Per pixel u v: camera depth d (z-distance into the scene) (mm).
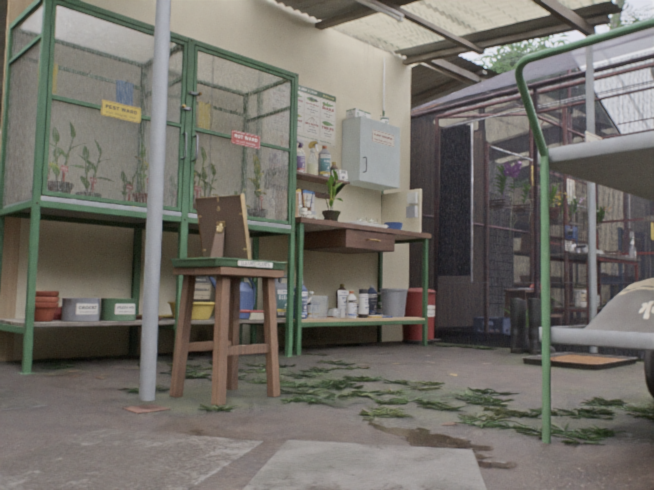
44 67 2791
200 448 1434
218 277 2074
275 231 3651
